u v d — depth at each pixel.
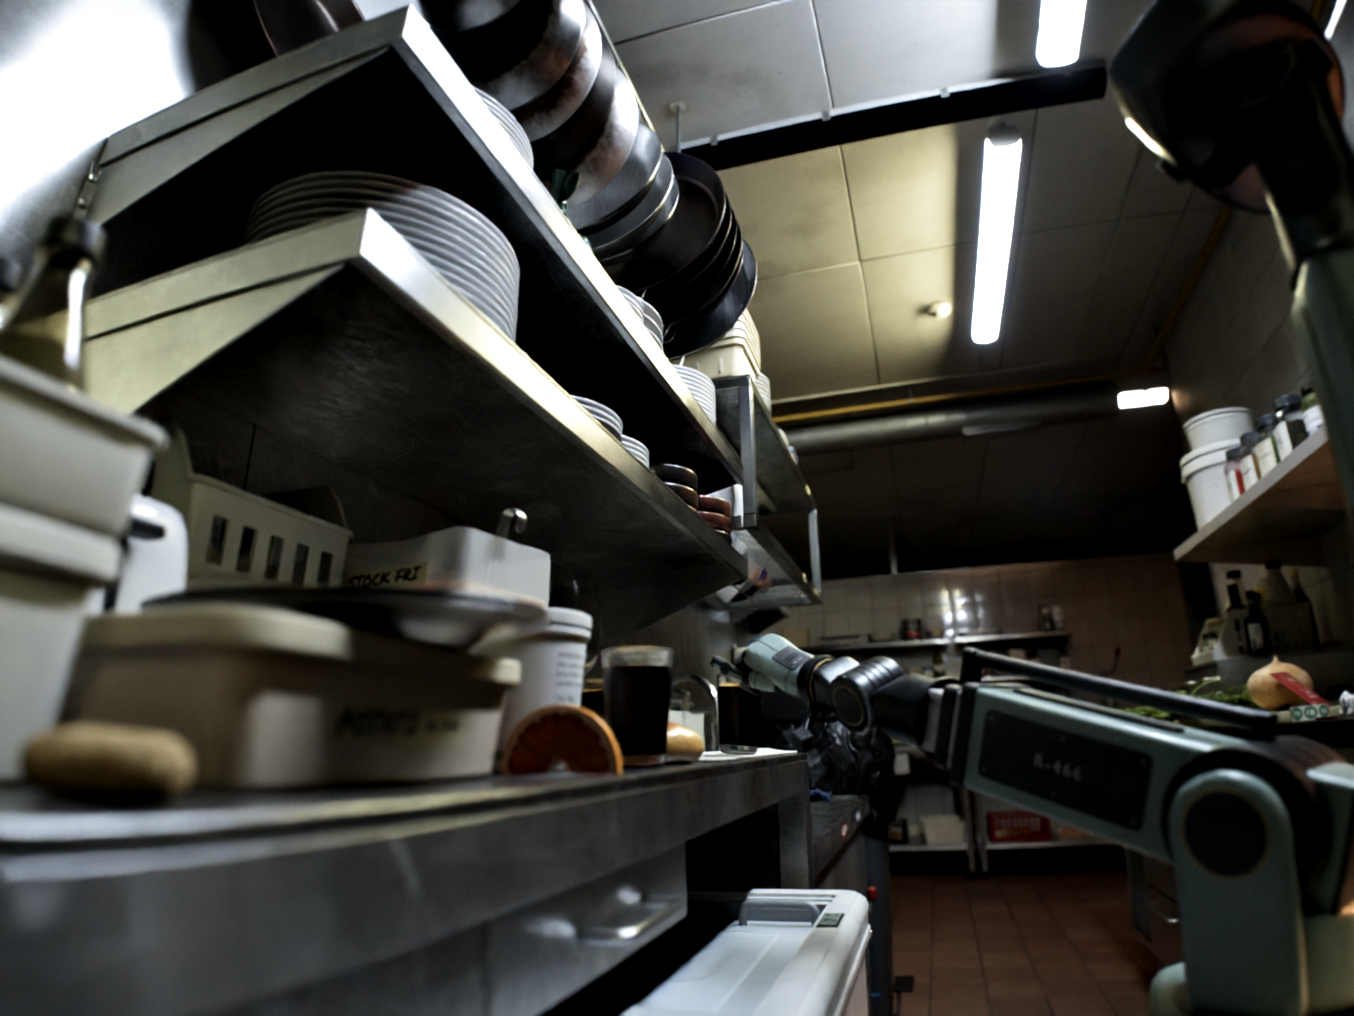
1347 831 0.435
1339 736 1.081
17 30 0.630
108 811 0.211
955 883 4.727
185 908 0.205
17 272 0.353
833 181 2.495
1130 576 5.677
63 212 0.703
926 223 2.710
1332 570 2.124
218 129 0.688
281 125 0.769
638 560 1.715
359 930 0.274
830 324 3.369
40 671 0.273
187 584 0.600
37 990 0.155
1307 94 0.439
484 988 0.385
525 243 0.992
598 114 1.205
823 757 2.410
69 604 0.287
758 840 1.273
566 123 1.189
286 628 0.331
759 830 1.278
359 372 0.825
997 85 2.048
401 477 1.151
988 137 2.252
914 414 4.060
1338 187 0.417
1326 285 0.403
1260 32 0.428
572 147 1.217
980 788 0.671
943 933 3.513
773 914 1.021
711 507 1.659
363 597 0.377
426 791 0.379
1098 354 3.676
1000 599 5.903
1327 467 1.565
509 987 0.401
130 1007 0.181
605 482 1.198
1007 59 2.009
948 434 4.039
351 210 0.706
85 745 0.233
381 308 0.706
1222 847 0.460
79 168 0.721
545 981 0.438
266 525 0.698
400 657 0.410
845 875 1.747
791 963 0.729
